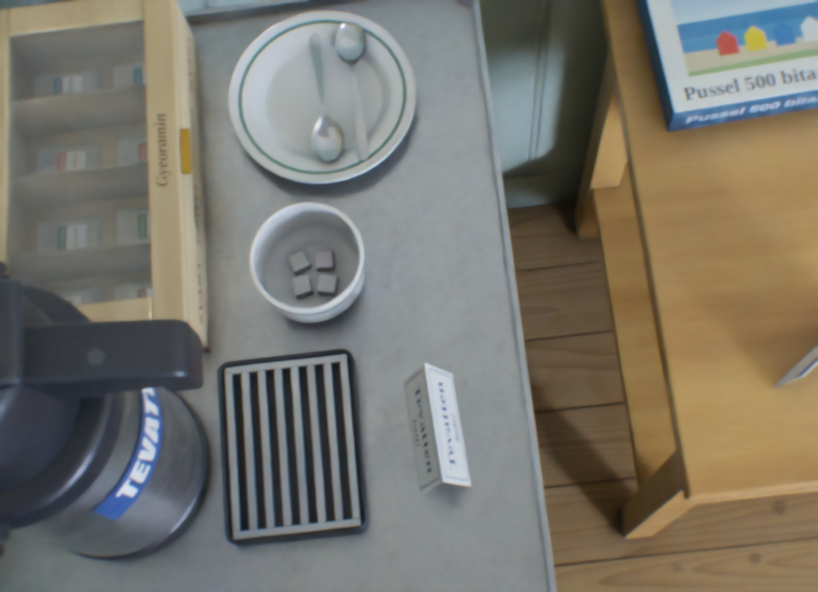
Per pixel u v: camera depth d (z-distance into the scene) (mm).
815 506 1754
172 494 870
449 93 1046
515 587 913
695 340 1086
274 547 933
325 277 980
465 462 941
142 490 801
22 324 581
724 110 1122
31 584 936
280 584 924
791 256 1105
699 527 1754
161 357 629
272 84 1050
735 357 1079
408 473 945
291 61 1056
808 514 1751
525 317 1870
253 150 1020
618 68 1176
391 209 1015
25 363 614
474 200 1013
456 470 918
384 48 1044
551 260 1896
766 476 1045
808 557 1732
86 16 988
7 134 960
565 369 1840
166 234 923
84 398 697
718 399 1068
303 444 953
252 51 1050
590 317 1863
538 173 1816
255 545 935
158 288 909
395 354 976
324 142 1024
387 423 958
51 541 791
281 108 1042
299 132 1034
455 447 929
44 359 617
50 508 692
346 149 1025
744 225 1118
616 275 1652
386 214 1014
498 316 980
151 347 630
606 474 1787
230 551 934
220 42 1075
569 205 1923
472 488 938
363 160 1011
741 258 1108
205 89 1062
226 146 1043
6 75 975
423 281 994
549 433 1811
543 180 1830
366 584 920
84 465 689
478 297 986
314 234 998
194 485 917
